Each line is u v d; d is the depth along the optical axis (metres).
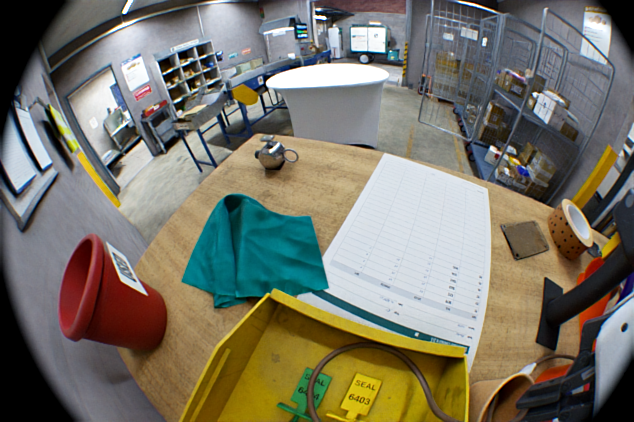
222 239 0.211
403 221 0.244
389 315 0.169
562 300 0.098
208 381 0.082
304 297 0.188
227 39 2.882
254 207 0.228
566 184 0.807
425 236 0.226
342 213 0.260
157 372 0.106
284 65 2.017
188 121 1.366
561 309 0.093
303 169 0.327
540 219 0.217
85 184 0.538
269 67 1.806
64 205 0.185
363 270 0.205
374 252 0.218
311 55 2.477
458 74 2.441
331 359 0.140
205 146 1.486
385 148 1.958
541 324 0.111
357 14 5.749
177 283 0.194
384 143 2.025
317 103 1.448
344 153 0.351
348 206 0.267
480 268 0.187
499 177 1.261
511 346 0.114
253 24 3.240
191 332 0.153
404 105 2.845
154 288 0.184
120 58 1.075
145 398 0.071
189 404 0.059
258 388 0.118
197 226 0.257
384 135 2.145
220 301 0.175
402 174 0.304
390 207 0.261
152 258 0.217
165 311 0.161
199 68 2.462
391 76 4.485
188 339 0.147
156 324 0.135
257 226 0.217
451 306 0.165
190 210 0.281
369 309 0.176
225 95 1.465
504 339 0.123
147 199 1.726
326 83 1.271
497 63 0.964
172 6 1.292
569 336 0.076
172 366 0.118
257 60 3.639
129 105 1.672
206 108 1.331
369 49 5.471
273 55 4.185
